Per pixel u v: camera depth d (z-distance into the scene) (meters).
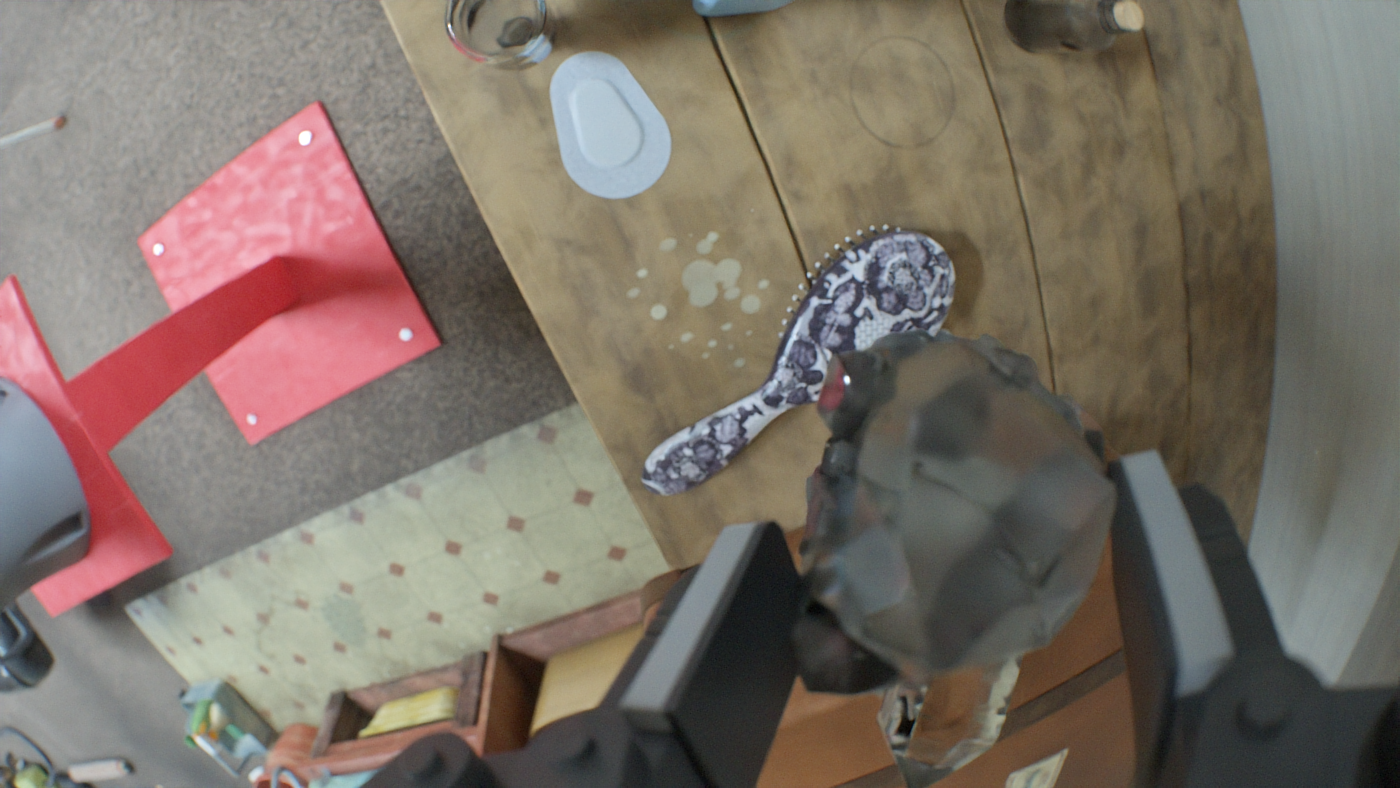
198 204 1.043
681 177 0.338
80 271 1.061
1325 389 0.363
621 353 0.377
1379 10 0.147
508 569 1.457
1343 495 0.356
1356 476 0.333
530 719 1.471
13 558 0.375
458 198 1.119
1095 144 0.340
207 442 1.268
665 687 0.065
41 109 0.880
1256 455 0.470
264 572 1.423
